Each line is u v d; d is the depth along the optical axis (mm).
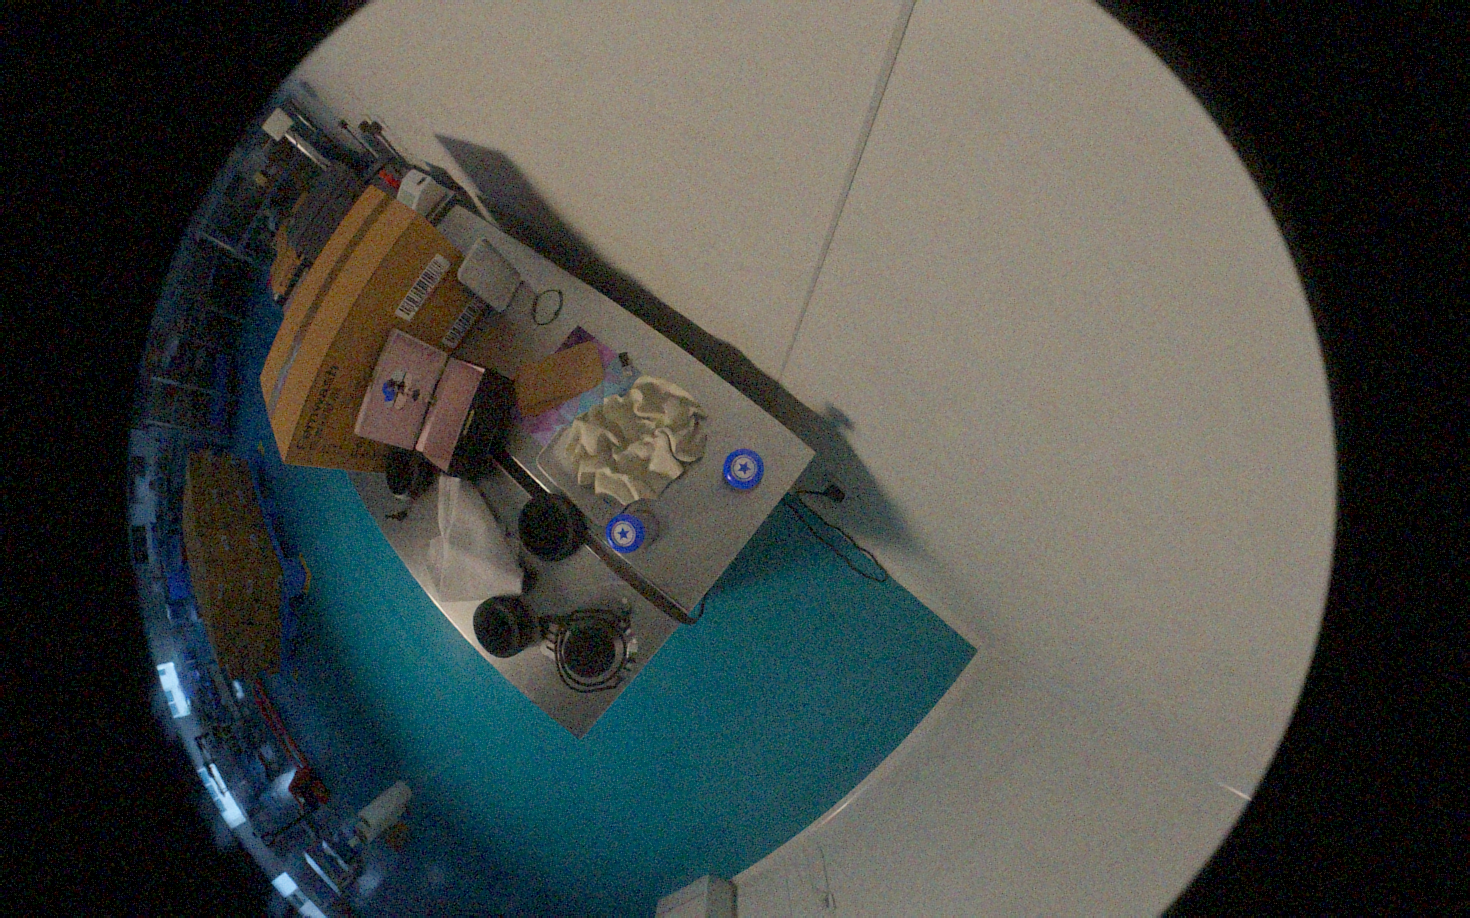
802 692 1286
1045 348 167
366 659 1295
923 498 548
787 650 1292
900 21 57
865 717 1280
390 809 1024
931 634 1289
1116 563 244
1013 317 170
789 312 363
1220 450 83
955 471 395
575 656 495
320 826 1184
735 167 211
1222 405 71
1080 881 256
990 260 150
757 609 1298
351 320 325
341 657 1295
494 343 571
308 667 1292
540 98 206
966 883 538
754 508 560
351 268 314
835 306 300
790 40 93
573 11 93
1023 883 395
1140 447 146
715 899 1089
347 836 1225
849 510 1070
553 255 738
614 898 1244
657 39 115
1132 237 71
